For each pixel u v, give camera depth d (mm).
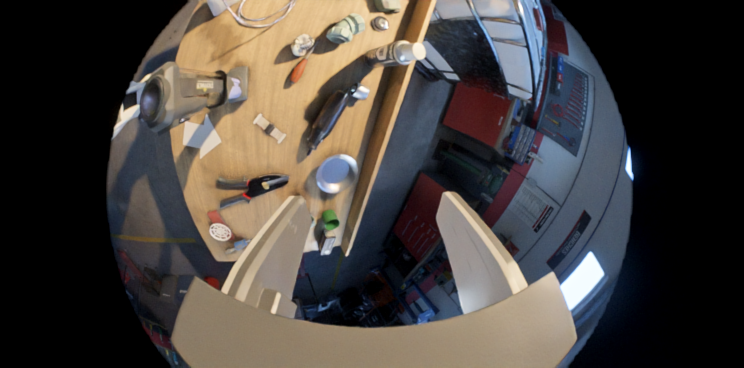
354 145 526
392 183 2107
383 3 217
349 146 519
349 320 5152
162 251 648
